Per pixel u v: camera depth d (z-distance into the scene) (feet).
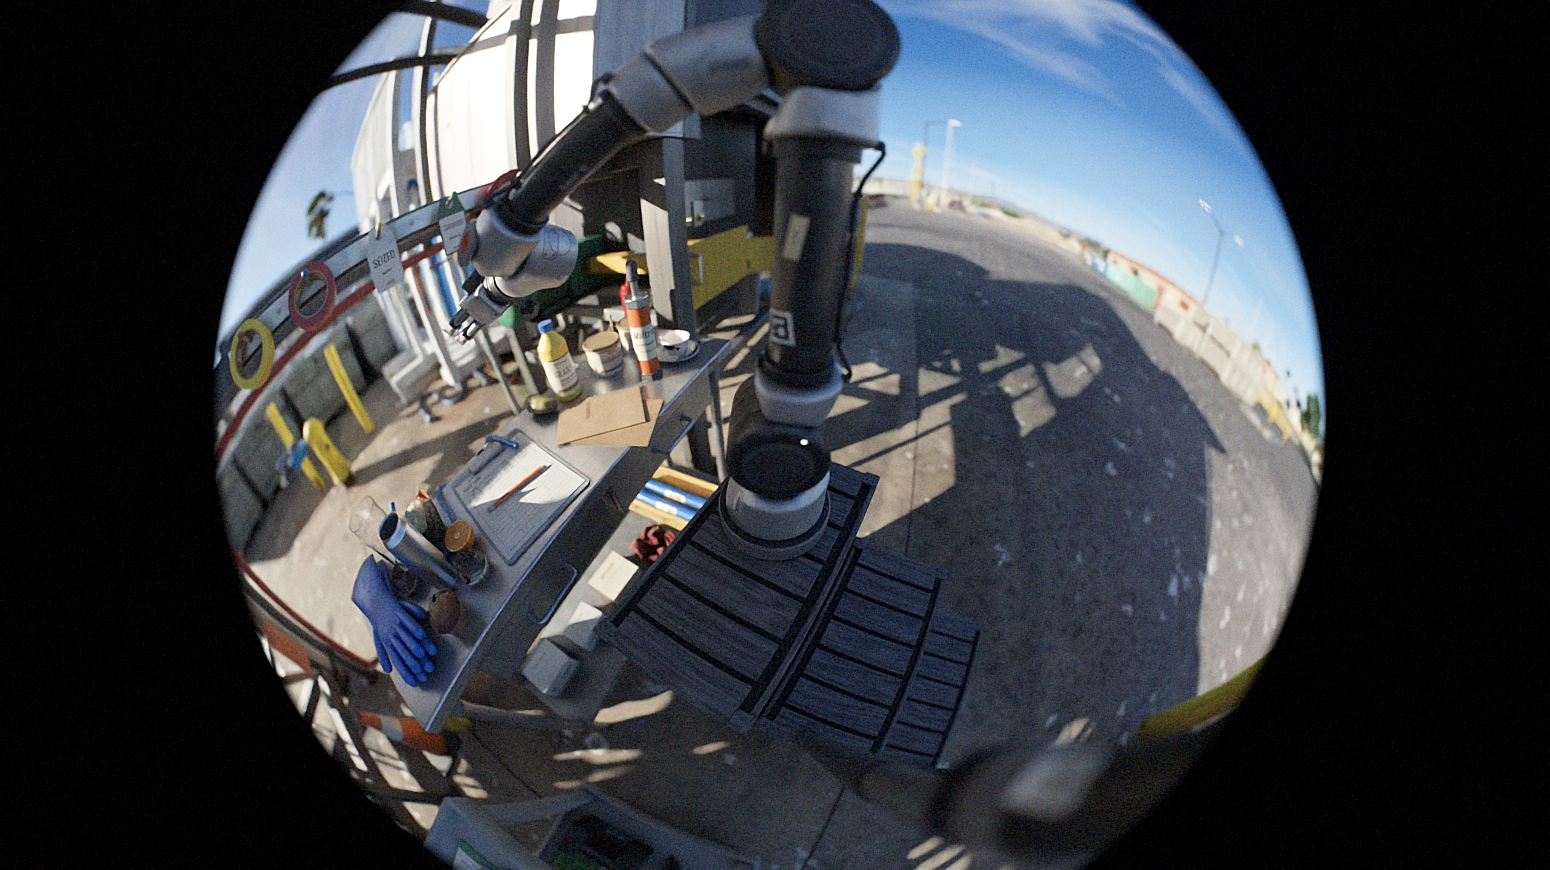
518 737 1.962
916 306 12.077
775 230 0.872
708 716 2.747
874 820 1.570
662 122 0.627
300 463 2.197
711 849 1.031
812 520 1.540
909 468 5.751
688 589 1.493
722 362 4.991
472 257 0.727
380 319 7.786
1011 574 3.959
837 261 0.877
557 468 1.913
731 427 1.302
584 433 2.161
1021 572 3.952
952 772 0.189
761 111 3.602
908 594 2.104
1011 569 4.025
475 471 1.791
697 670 1.157
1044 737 1.837
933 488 5.380
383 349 8.391
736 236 4.873
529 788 1.409
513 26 0.692
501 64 1.115
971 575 4.060
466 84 1.219
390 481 4.651
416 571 0.941
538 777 1.597
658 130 0.656
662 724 2.602
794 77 0.495
